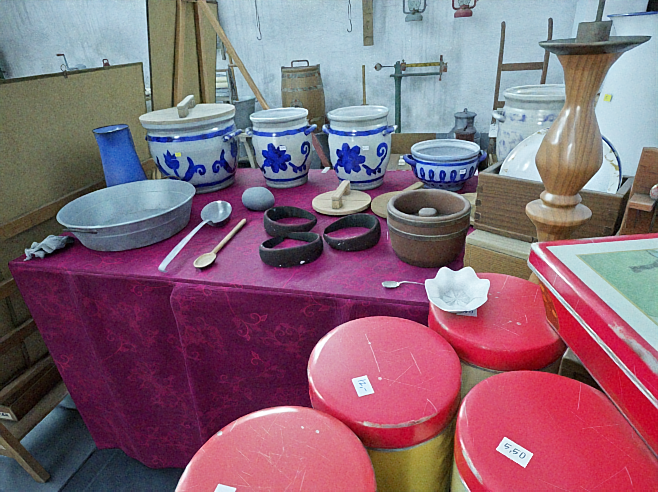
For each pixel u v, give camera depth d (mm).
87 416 1268
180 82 1867
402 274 847
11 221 1144
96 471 1340
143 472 1325
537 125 1061
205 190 1373
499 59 3221
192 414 1144
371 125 1194
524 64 3203
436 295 388
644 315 260
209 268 927
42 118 1173
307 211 1120
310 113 3598
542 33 3273
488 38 3385
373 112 1316
